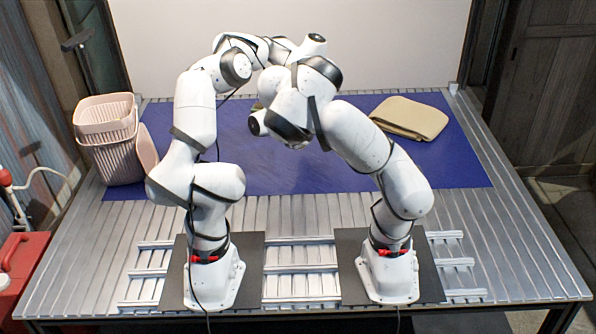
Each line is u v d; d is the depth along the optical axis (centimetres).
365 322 181.8
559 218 255.2
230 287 128.9
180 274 134.4
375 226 122.5
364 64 216.3
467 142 186.4
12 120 205.3
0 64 197.5
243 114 210.2
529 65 237.5
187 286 129.7
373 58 214.5
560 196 269.6
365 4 198.6
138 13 199.4
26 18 218.6
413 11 200.7
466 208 155.8
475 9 196.4
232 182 111.1
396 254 122.1
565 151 273.7
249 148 188.6
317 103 99.1
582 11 219.7
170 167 111.1
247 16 201.2
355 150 99.1
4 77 200.7
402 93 220.5
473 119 200.2
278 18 202.0
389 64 216.5
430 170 172.8
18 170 208.8
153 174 112.0
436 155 180.2
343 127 95.6
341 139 97.0
